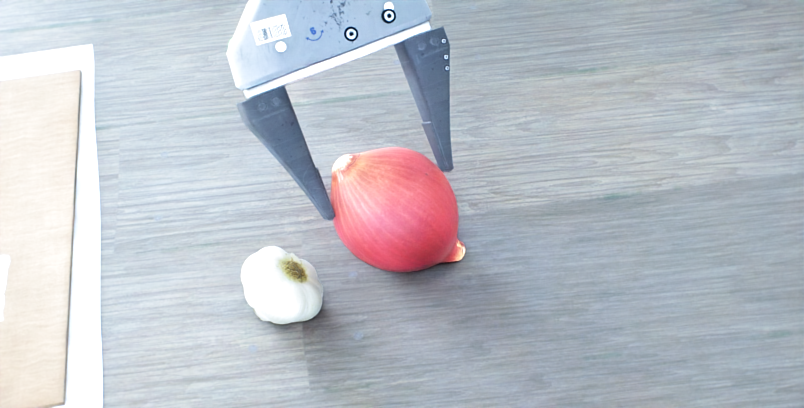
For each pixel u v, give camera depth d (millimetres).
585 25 827
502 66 804
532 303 672
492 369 644
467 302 675
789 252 685
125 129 785
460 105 782
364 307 677
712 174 728
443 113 670
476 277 686
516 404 628
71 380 654
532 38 821
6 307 686
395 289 684
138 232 724
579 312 665
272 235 716
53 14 870
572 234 703
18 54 842
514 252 697
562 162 742
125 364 660
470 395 634
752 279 674
